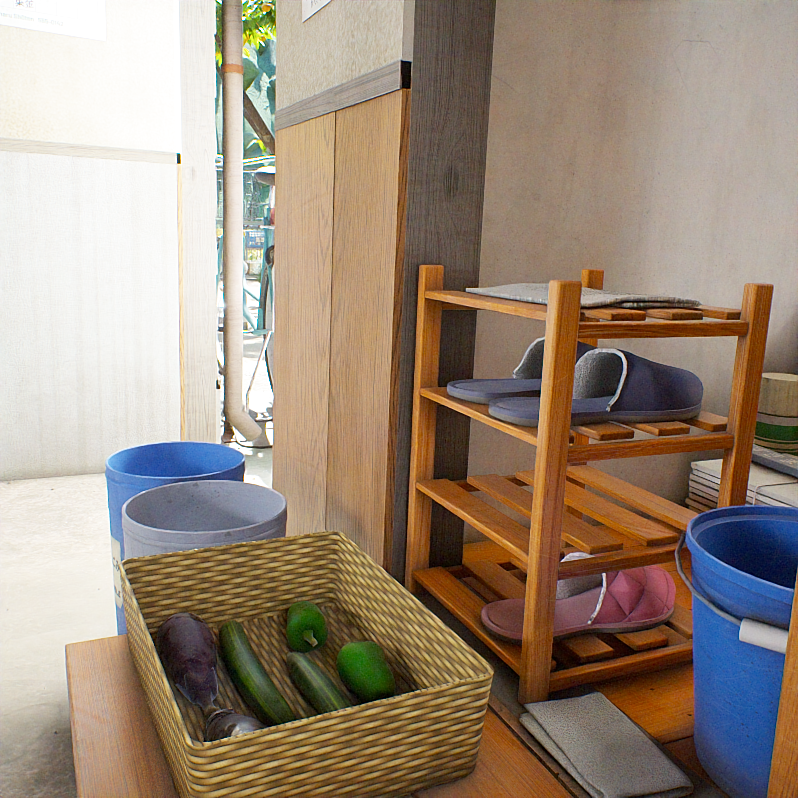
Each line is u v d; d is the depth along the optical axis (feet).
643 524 2.963
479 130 3.260
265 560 3.143
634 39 3.924
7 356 7.232
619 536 4.272
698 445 2.770
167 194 7.527
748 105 4.297
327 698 2.493
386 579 2.868
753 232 4.487
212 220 7.741
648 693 2.796
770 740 2.147
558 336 2.431
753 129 4.343
